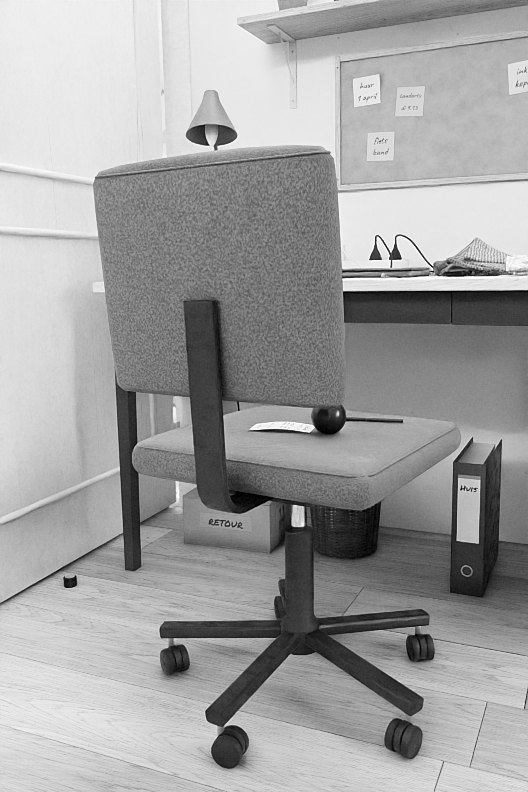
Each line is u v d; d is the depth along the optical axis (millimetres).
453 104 1971
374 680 1224
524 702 1325
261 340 1026
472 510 1724
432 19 1970
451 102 1972
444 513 2161
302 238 956
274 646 1312
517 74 1897
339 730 1253
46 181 1823
